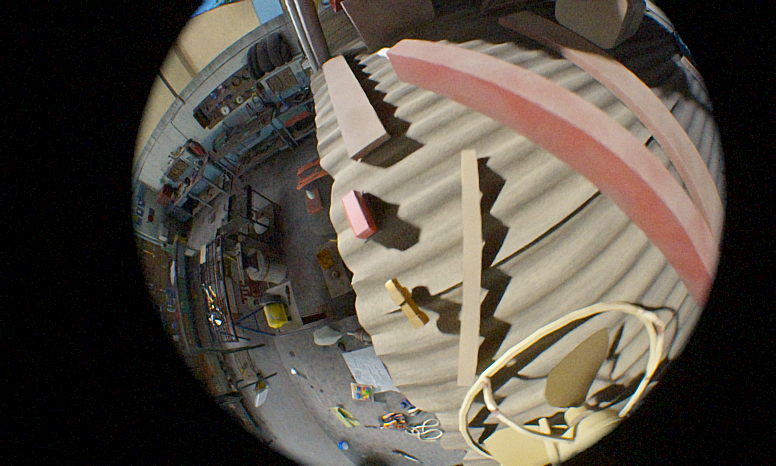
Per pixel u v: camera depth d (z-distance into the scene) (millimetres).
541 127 264
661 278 166
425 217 335
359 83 505
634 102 242
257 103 2198
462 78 298
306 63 2300
